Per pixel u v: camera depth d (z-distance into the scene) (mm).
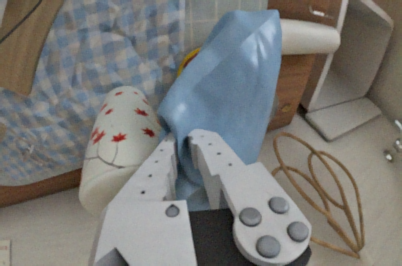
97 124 138
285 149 397
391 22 269
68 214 290
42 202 300
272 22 85
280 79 316
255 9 170
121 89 180
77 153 232
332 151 389
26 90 126
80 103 182
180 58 192
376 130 444
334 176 283
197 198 159
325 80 584
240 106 101
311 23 201
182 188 112
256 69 88
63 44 126
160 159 84
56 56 131
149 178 72
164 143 97
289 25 187
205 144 93
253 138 122
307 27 194
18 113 145
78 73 156
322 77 369
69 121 191
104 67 165
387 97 477
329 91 536
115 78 180
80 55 144
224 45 83
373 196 291
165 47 176
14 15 68
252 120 111
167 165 80
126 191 66
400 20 262
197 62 91
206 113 105
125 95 167
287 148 399
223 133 112
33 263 201
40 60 123
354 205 286
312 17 224
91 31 132
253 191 52
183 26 164
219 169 74
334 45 219
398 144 314
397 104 433
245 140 118
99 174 95
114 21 135
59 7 94
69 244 248
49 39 114
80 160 243
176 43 177
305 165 365
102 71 168
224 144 92
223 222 52
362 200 290
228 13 86
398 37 310
